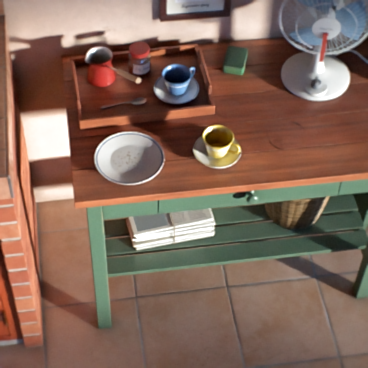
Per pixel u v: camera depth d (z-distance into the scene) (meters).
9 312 2.731
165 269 2.856
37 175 3.156
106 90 2.625
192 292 3.029
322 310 2.993
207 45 2.779
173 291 3.030
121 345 2.891
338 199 3.053
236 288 3.044
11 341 2.870
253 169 2.447
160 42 2.758
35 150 3.054
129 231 2.904
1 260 2.515
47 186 3.211
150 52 2.712
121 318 2.957
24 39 2.668
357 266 3.114
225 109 2.597
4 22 2.557
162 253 2.889
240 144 2.507
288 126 2.557
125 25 2.684
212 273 3.082
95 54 2.623
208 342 2.904
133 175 2.414
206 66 2.716
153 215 2.873
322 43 2.470
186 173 2.433
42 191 3.229
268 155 2.482
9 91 2.440
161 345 2.894
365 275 2.914
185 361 2.858
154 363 2.851
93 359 2.855
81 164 2.446
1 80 2.399
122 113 2.565
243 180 2.421
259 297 3.022
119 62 2.706
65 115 2.944
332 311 2.992
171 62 2.711
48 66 2.766
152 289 3.034
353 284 3.064
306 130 2.548
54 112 2.925
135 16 2.663
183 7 2.652
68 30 2.666
